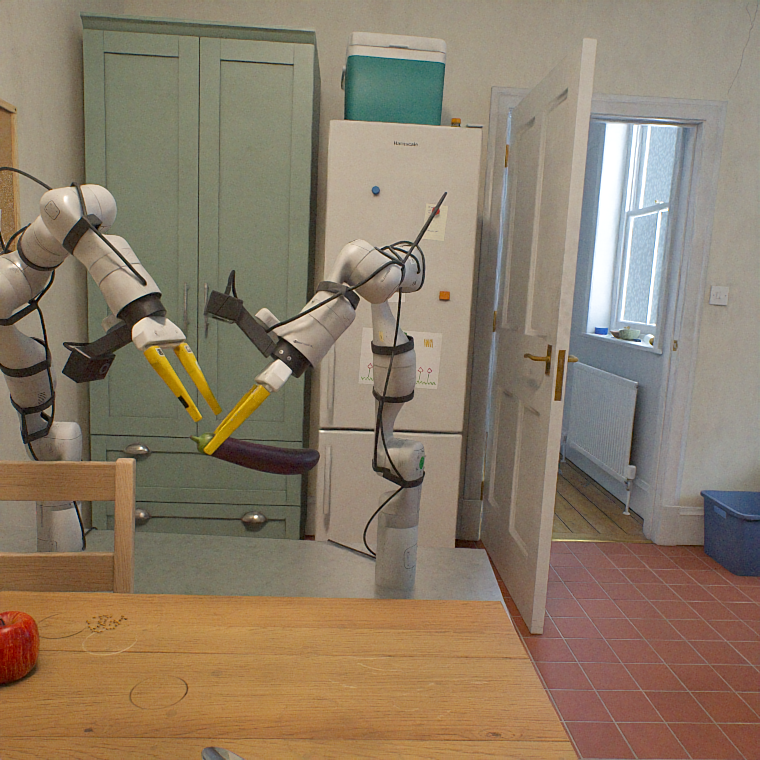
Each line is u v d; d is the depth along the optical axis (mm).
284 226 2408
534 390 2446
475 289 3078
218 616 949
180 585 1431
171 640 881
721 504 3031
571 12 2913
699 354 3178
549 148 2430
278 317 2457
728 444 3255
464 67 2926
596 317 4628
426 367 2459
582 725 1900
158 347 941
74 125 2356
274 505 2565
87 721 716
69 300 2372
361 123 2317
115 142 2336
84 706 740
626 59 2954
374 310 1331
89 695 760
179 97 2316
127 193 2364
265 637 900
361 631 927
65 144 2287
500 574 2836
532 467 2487
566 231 2163
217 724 721
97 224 958
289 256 2418
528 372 2533
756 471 3284
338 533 2542
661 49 2955
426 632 932
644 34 2942
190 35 2297
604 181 4487
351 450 2494
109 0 2646
